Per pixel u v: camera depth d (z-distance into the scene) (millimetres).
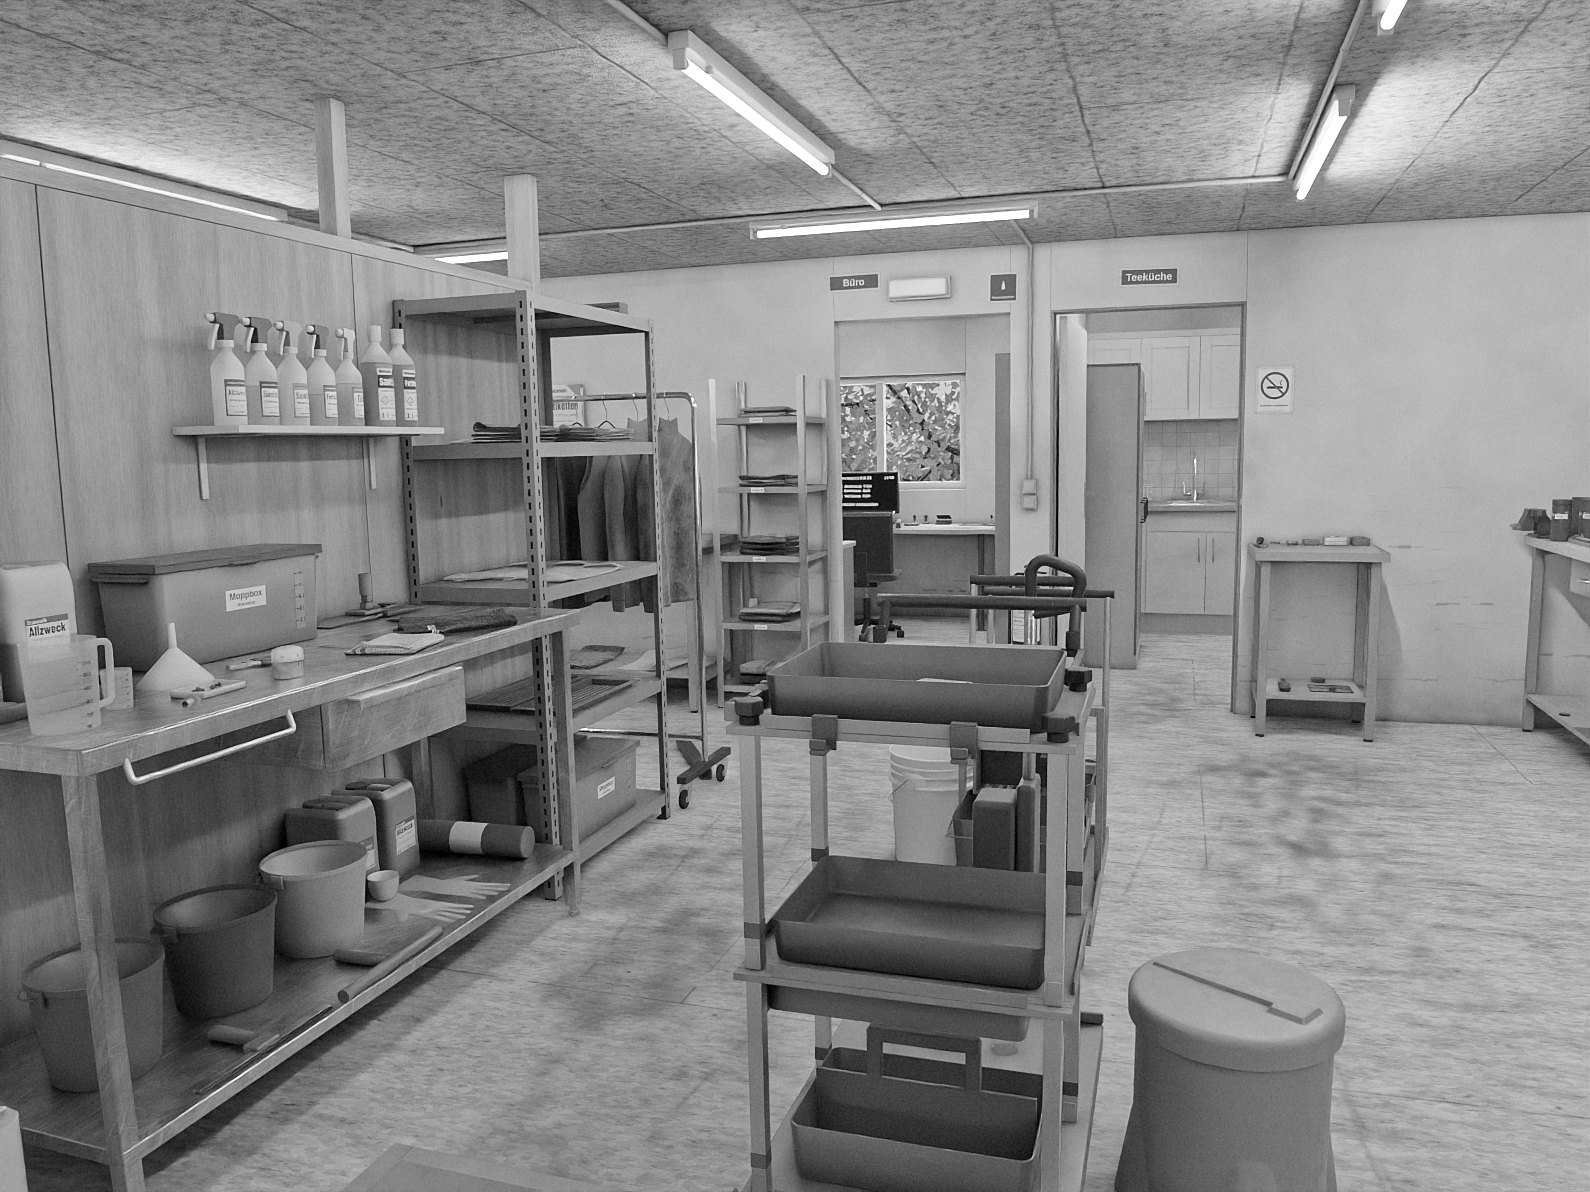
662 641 4160
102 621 2468
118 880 2516
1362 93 3252
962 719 1640
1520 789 4349
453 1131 2279
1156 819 4117
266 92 3065
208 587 2483
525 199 4079
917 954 1704
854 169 4113
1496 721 5326
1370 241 5232
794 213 4829
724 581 6338
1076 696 1850
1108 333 8148
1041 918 1912
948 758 3876
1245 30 2746
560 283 6496
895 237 5474
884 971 1728
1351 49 2880
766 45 2819
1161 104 3359
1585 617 5157
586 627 6726
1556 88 3191
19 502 2276
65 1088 2057
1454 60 2960
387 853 3076
